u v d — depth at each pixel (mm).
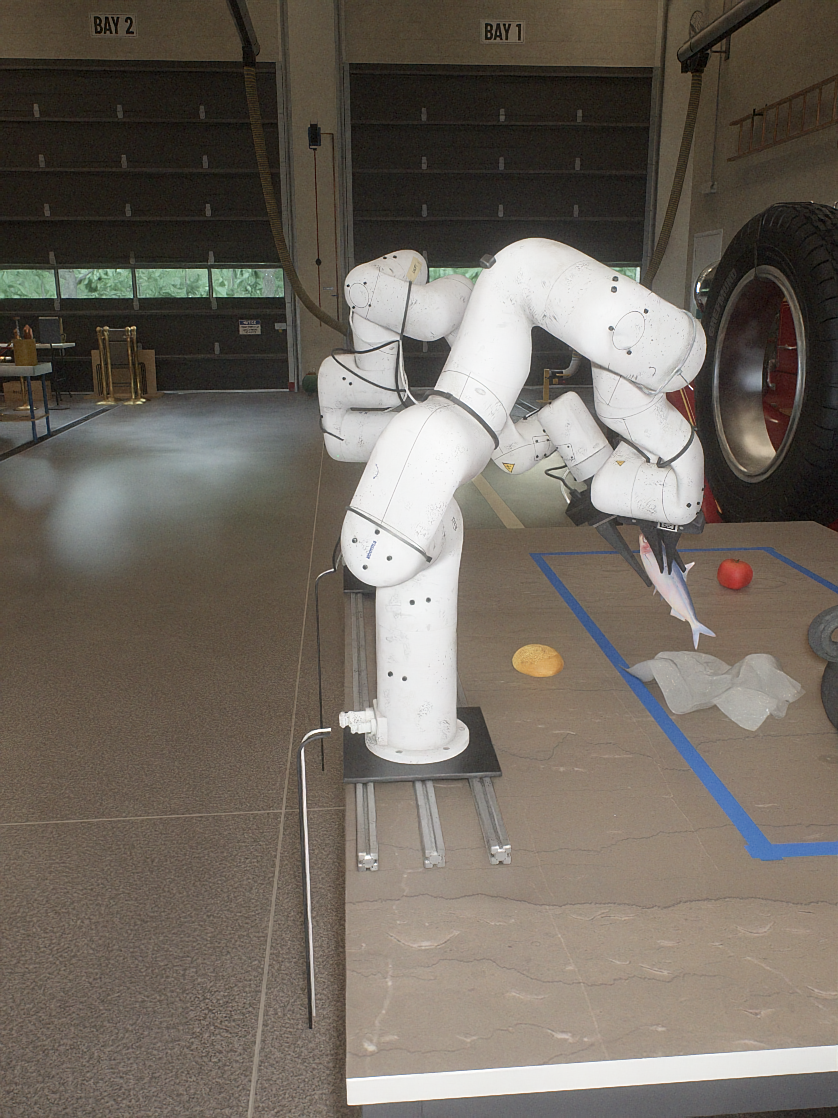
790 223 2669
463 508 5927
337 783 2551
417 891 886
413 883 899
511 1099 702
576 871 916
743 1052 696
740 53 11736
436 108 12852
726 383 3254
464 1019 728
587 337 907
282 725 2903
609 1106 711
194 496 6347
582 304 904
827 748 1163
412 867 924
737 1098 719
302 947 1903
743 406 3257
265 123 12710
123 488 6636
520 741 1187
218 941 1923
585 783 1083
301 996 1769
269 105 12667
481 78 12800
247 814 2399
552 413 1478
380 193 13080
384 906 865
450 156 13029
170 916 2002
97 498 6301
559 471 7190
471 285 1507
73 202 12779
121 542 5137
